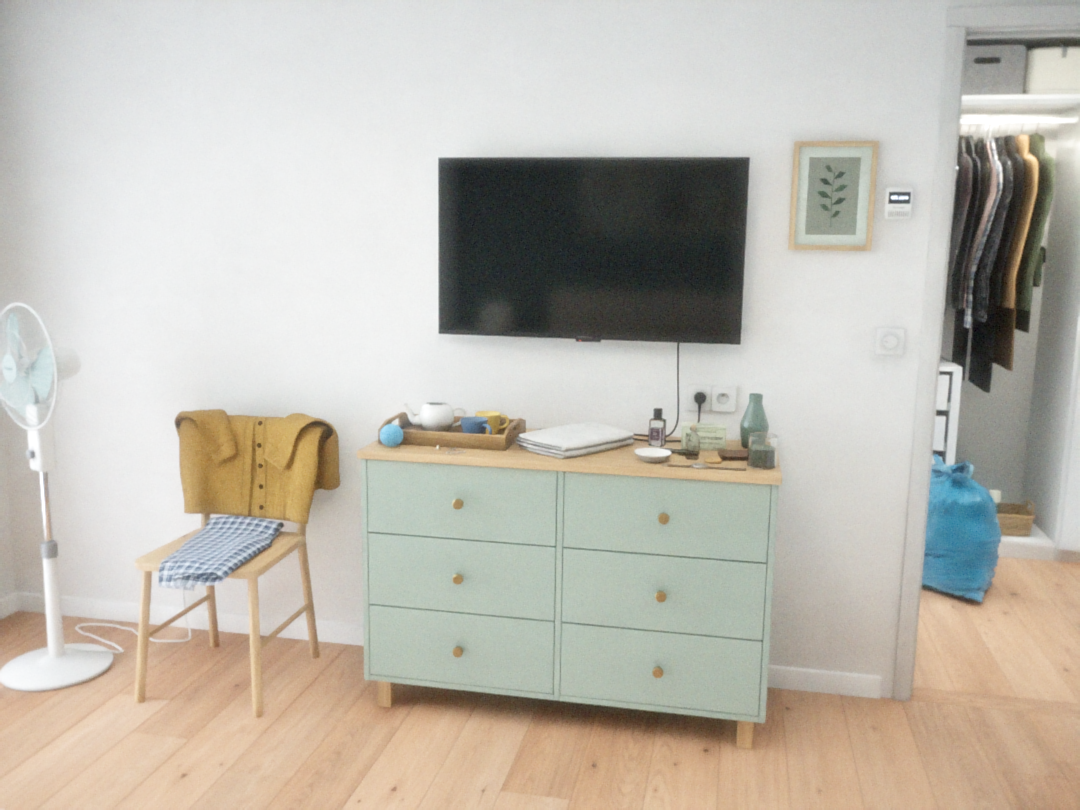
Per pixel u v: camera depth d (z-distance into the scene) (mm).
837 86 2873
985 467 5054
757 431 2924
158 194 3362
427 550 2872
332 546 3443
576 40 3001
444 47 3086
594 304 3044
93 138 3378
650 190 2955
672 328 3007
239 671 3250
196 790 2555
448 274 3123
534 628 2843
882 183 2891
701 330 2991
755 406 2933
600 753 2767
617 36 2975
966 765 2735
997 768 2722
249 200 3299
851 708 3057
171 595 3607
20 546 3706
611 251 3007
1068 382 4418
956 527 3959
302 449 3185
